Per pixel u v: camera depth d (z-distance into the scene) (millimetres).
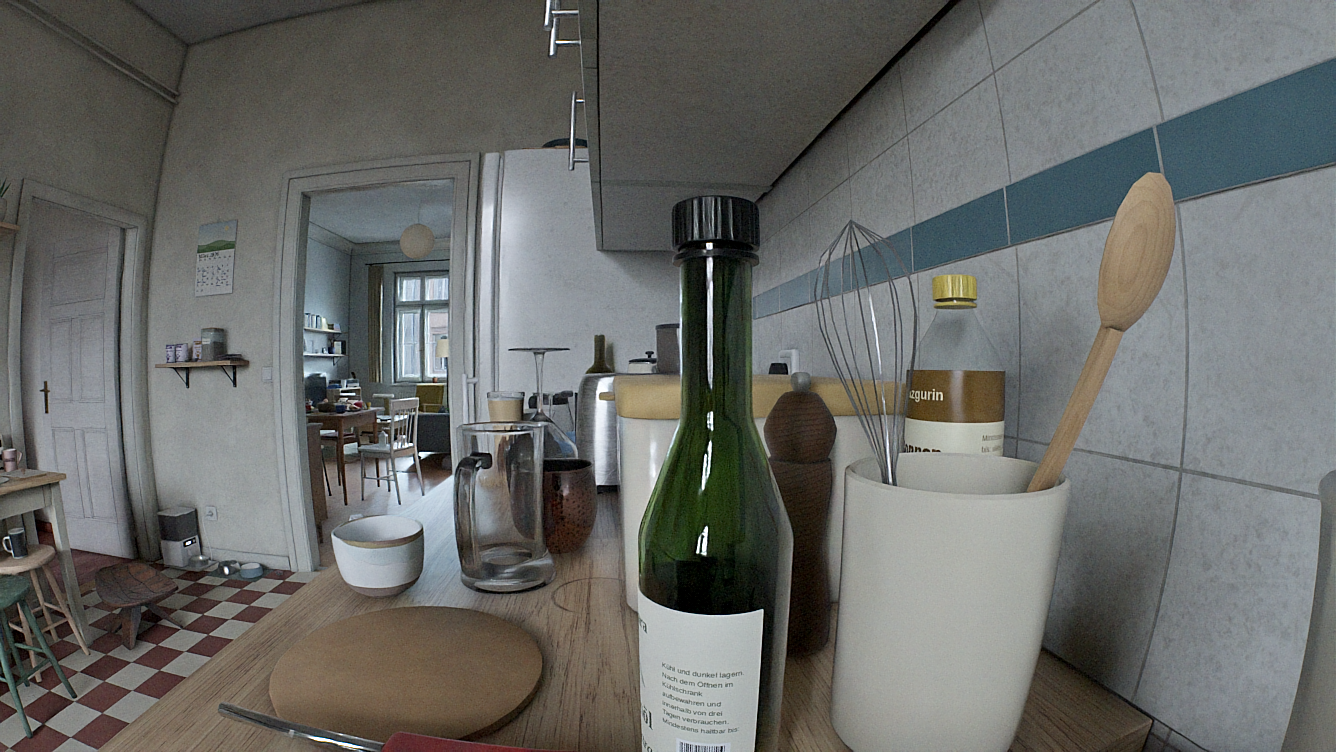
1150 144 218
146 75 1894
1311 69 105
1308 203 127
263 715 199
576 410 910
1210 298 195
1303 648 123
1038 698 258
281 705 236
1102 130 254
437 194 6148
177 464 2385
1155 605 223
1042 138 311
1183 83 184
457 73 2473
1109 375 274
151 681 1240
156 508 2352
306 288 6941
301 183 2392
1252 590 160
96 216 1798
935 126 446
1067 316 309
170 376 2354
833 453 425
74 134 1504
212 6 1943
